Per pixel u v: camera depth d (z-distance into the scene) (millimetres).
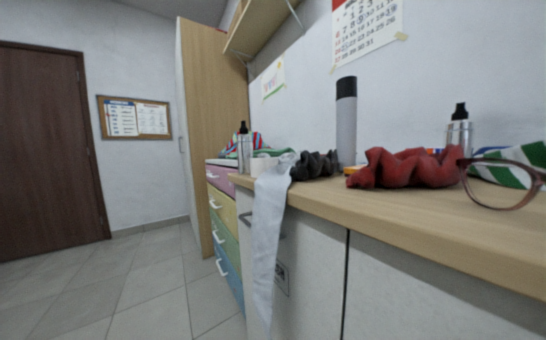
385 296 144
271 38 1028
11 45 1097
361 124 605
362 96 589
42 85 1250
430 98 428
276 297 336
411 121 472
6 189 1176
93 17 1386
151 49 1695
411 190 203
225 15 1694
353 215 149
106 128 1542
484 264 81
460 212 125
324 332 220
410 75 459
